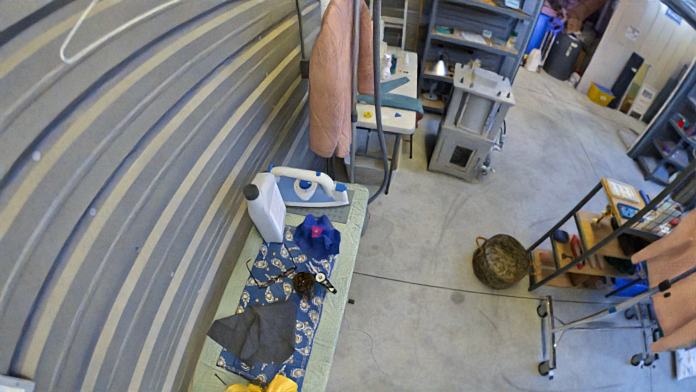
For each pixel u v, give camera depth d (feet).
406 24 7.542
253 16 2.209
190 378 2.111
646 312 4.019
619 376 3.488
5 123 0.493
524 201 6.642
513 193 6.810
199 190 2.111
